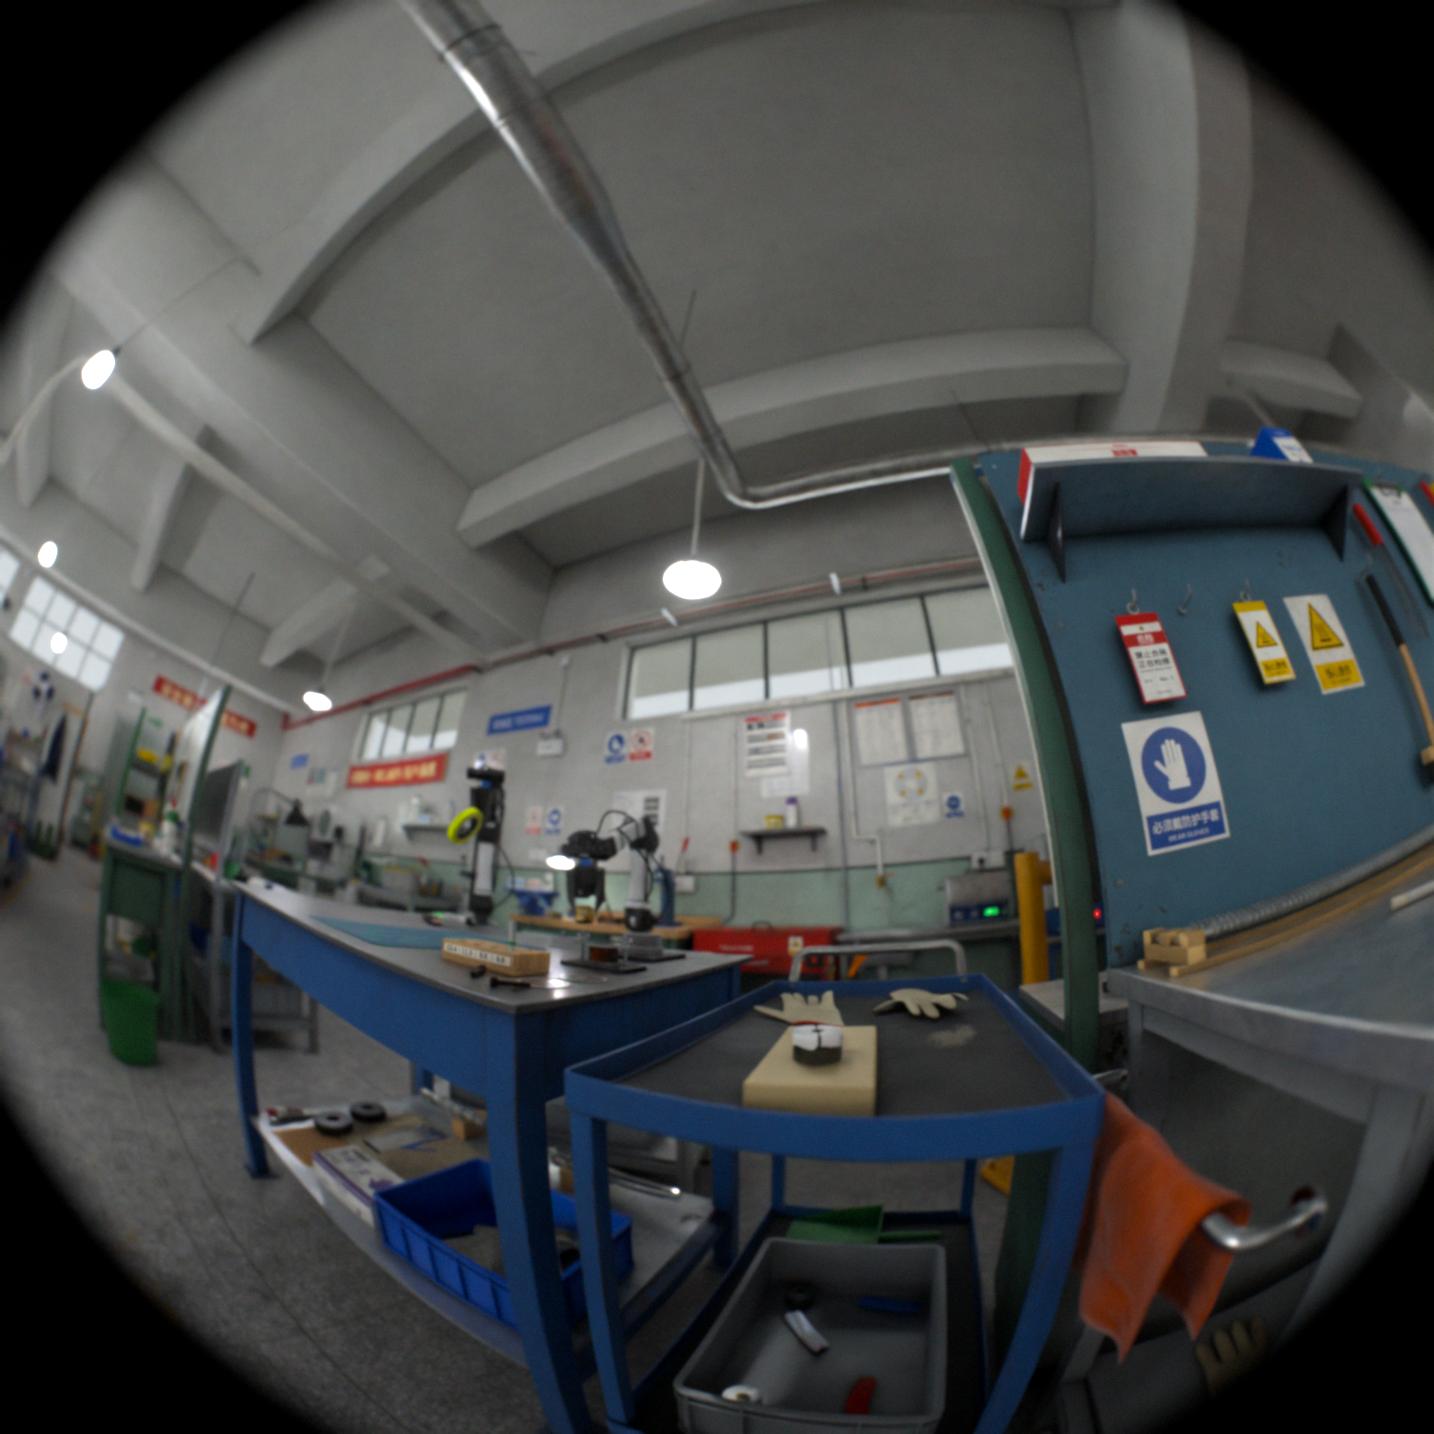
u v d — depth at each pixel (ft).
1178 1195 0.336
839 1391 0.598
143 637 12.130
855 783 9.377
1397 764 0.873
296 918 1.864
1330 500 1.202
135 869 2.730
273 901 2.199
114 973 1.944
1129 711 1.631
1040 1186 1.258
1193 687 1.539
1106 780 1.580
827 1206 3.008
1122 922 1.361
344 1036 5.449
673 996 2.399
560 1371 0.608
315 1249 1.014
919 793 8.842
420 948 2.019
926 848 8.421
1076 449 1.735
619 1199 2.406
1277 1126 0.713
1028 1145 0.676
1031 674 1.981
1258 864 1.175
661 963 2.735
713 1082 1.339
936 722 9.238
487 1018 1.355
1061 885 1.636
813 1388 0.636
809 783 9.705
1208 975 0.823
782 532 12.577
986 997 2.317
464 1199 1.851
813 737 10.056
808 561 11.888
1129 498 1.700
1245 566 1.570
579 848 3.829
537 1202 1.075
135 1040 1.544
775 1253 1.583
